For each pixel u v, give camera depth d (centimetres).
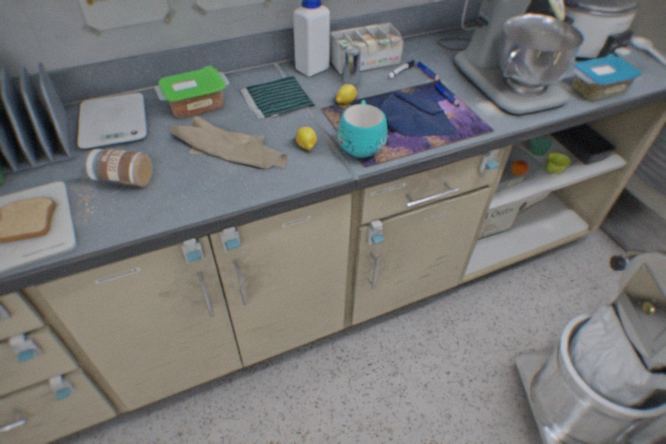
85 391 137.3
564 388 142.2
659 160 194.4
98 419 150.3
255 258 127.6
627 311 128.7
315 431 164.9
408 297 180.5
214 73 137.0
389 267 159.5
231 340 150.5
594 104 142.9
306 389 175.0
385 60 153.8
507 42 130.1
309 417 168.1
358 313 172.8
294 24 142.2
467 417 169.1
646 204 205.5
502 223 206.7
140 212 109.2
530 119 137.0
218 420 166.8
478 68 148.9
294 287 144.6
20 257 98.3
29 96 114.9
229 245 115.5
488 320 196.3
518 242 208.6
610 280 211.3
